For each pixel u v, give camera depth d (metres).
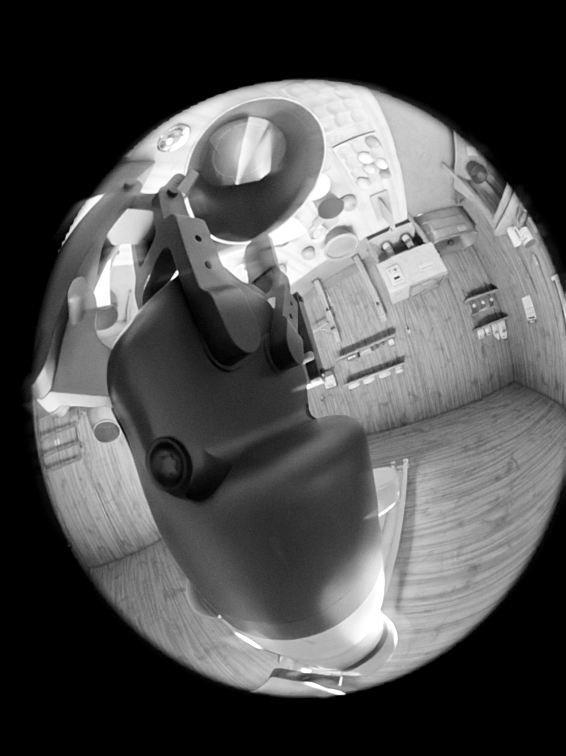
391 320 2.126
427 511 0.756
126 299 0.876
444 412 1.870
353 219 0.520
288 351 0.055
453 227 0.879
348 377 2.650
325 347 2.776
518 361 0.830
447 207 0.790
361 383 2.548
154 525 1.034
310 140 0.081
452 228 0.895
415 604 0.233
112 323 0.799
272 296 0.076
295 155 0.131
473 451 0.893
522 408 0.602
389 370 2.147
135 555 0.560
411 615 0.186
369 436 2.523
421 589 0.294
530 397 0.530
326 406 2.952
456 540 0.407
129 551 0.536
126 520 0.733
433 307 1.730
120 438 1.038
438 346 1.802
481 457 0.760
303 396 0.076
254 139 0.095
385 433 2.346
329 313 2.413
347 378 2.661
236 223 0.225
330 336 2.693
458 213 0.723
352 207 0.409
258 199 0.224
